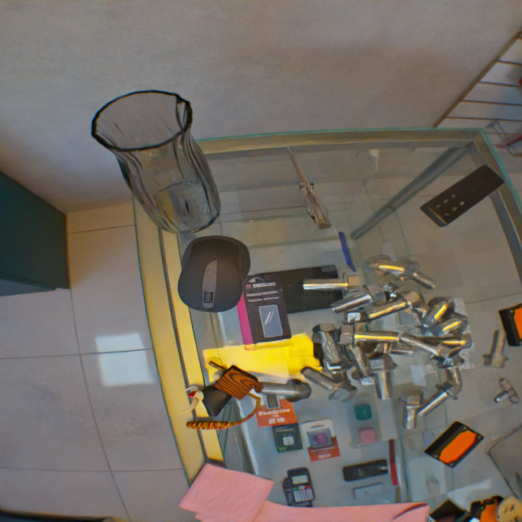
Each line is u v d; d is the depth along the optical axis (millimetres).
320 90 801
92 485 1090
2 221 910
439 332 341
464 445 338
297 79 746
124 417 1184
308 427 670
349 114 932
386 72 736
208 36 566
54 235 1251
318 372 356
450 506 313
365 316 365
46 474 1086
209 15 507
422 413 349
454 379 358
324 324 367
